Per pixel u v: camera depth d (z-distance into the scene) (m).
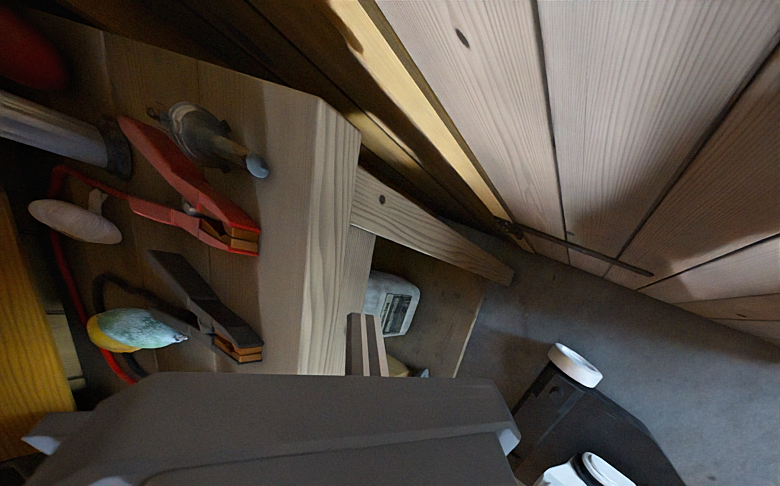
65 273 0.390
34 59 0.243
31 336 0.366
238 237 0.220
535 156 0.266
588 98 0.170
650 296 0.767
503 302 0.952
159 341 0.307
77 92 0.275
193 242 0.272
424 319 0.832
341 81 0.286
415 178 0.569
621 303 0.820
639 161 0.209
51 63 0.250
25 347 0.366
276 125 0.199
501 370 1.026
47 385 0.397
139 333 0.292
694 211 0.244
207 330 0.262
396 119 0.322
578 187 0.295
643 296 0.794
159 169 0.221
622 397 0.892
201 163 0.206
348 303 0.337
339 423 0.062
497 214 0.553
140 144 0.222
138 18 0.302
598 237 0.439
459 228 0.938
